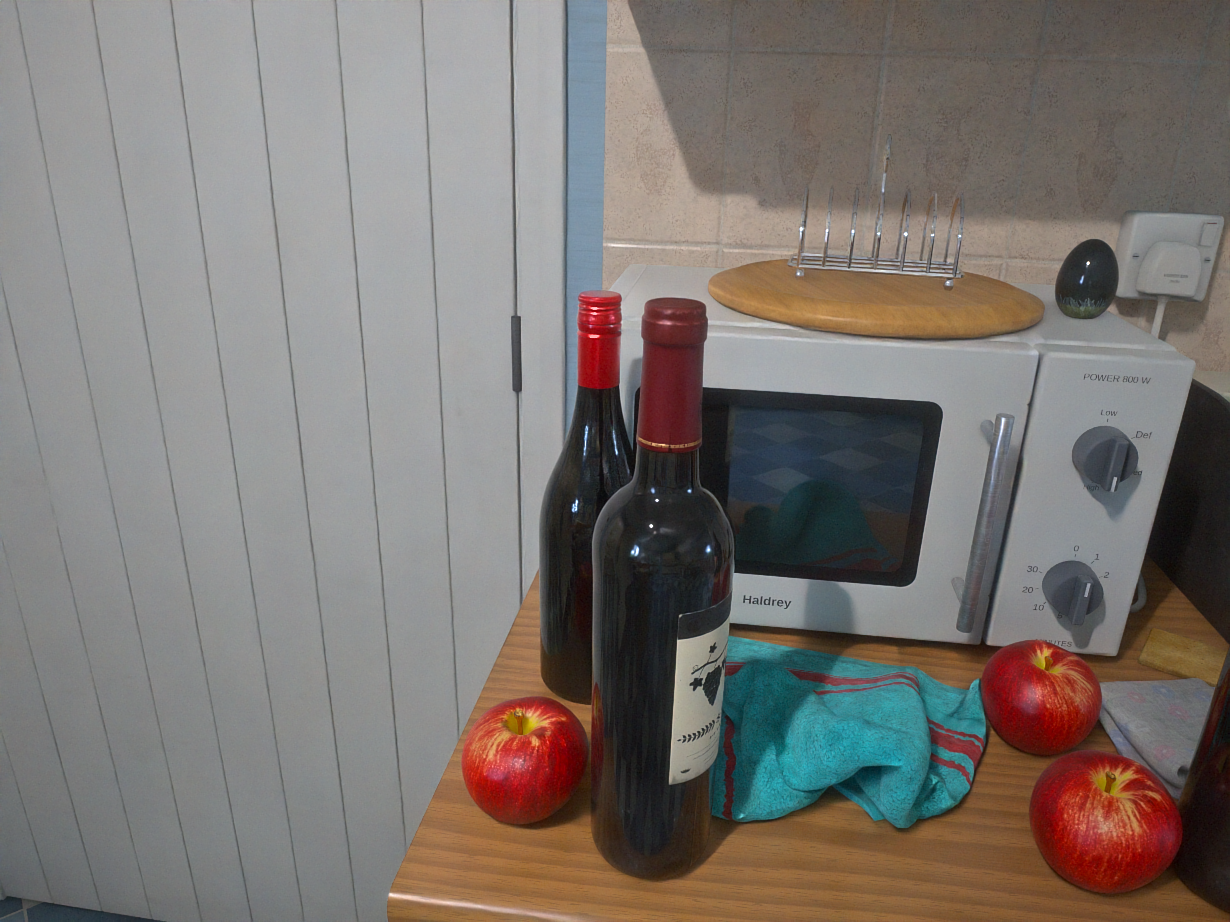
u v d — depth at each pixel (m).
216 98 0.980
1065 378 0.623
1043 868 0.513
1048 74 0.855
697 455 0.427
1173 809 0.478
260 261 1.043
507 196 0.978
